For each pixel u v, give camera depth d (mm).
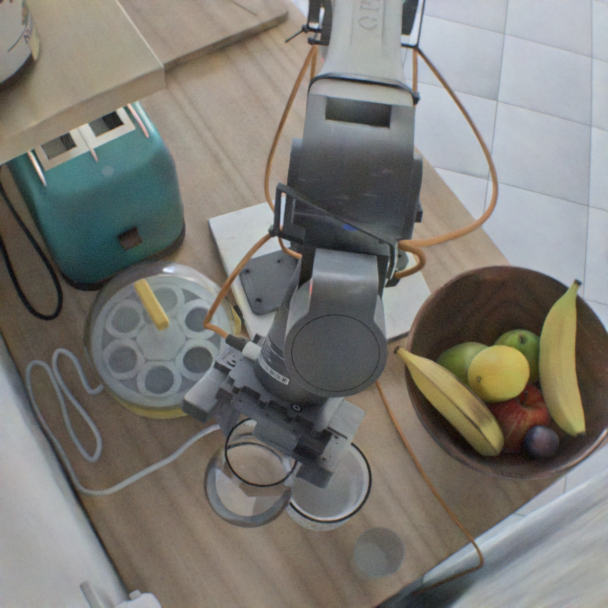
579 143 2178
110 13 453
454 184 2095
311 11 623
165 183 820
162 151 803
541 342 819
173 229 894
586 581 376
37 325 904
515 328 886
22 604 351
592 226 2053
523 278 847
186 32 1090
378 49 483
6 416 634
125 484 820
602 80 2295
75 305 916
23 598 359
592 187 2110
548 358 802
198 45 1078
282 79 1077
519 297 865
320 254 433
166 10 1109
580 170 2134
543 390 805
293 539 806
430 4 2404
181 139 1026
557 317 803
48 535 529
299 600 778
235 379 511
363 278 410
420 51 627
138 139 797
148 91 445
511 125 2195
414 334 812
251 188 995
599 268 1995
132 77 430
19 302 916
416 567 795
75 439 839
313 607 775
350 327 412
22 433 677
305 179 444
